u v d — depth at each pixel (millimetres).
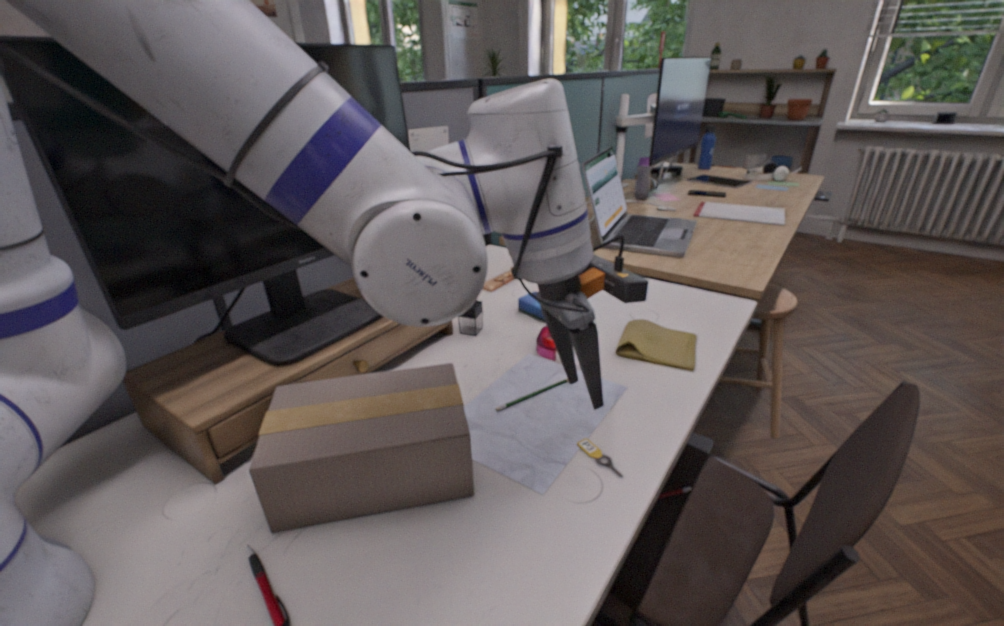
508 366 943
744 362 2268
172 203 627
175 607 531
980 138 3154
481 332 1065
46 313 508
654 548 886
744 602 1265
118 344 635
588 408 823
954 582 1303
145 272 617
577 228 518
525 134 462
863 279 3088
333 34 6055
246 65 293
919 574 1325
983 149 3178
